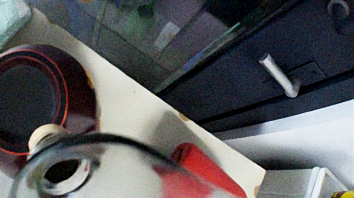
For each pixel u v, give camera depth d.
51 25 0.199
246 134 0.410
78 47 0.207
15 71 0.115
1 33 0.155
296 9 0.193
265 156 0.438
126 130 0.207
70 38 0.205
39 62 0.117
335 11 0.151
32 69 0.121
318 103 0.269
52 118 0.119
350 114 0.219
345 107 0.233
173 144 0.222
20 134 0.109
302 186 0.303
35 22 0.192
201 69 0.371
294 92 0.256
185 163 0.171
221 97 0.399
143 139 0.211
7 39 0.170
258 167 0.258
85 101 0.143
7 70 0.112
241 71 0.315
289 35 0.222
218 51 0.325
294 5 0.198
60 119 0.115
